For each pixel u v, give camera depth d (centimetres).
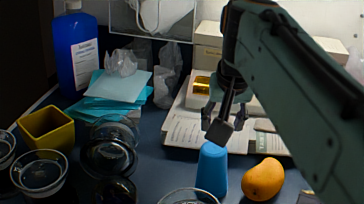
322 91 14.2
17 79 144.9
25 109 154.0
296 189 60.8
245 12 22.4
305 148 14.3
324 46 80.9
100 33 80.4
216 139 29.2
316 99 13.9
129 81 70.3
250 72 21.0
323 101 13.6
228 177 60.1
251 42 21.0
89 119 58.4
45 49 190.6
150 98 79.9
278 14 21.7
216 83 36.0
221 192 54.6
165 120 66.3
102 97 61.0
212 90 35.5
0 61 128.5
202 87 75.6
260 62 19.4
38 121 51.4
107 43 81.9
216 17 85.1
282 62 17.0
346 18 90.2
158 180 55.0
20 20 142.8
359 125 12.3
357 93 14.1
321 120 13.3
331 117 12.8
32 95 161.0
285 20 20.6
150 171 56.6
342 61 79.6
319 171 13.2
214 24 80.2
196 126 66.2
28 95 156.7
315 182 13.4
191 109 72.5
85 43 69.0
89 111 59.2
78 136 59.7
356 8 89.3
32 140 44.9
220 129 29.3
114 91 64.4
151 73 77.0
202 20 84.9
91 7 79.0
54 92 71.3
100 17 80.5
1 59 129.3
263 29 19.8
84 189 48.1
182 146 61.5
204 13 84.2
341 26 91.0
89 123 62.4
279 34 18.5
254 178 53.8
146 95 70.6
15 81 143.1
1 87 130.4
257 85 19.7
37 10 158.0
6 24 130.8
